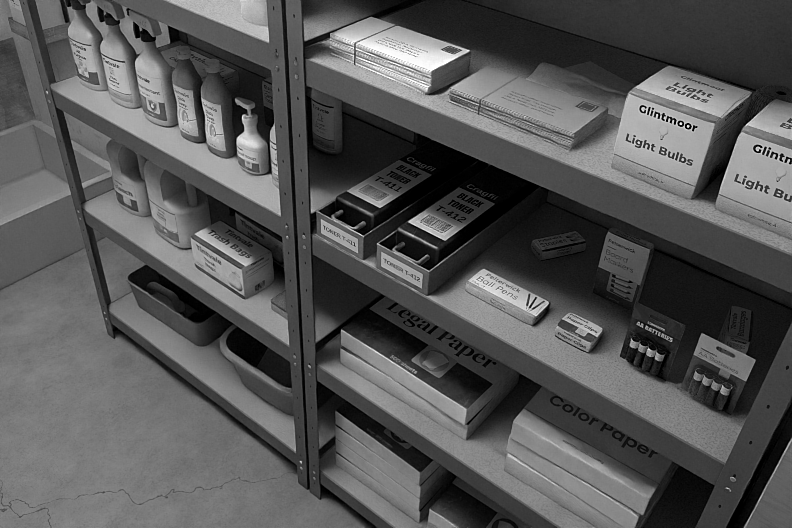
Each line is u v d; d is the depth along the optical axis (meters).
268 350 2.409
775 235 0.987
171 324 2.455
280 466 2.224
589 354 1.347
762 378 1.318
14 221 2.699
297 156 1.494
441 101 1.249
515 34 1.482
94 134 3.036
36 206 2.758
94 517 2.075
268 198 1.691
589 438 1.487
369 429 1.925
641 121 1.039
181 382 2.462
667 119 1.013
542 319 1.414
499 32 1.487
